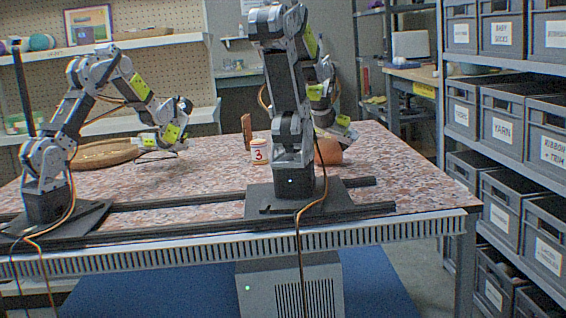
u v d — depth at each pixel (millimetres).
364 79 4267
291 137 944
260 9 849
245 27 4308
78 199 1082
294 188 960
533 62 1225
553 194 1402
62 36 1996
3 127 2071
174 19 2022
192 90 2107
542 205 1367
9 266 866
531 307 1356
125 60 1110
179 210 1054
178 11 2015
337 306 1358
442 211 915
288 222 920
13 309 2045
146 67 2064
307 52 1004
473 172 1697
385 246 2385
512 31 1334
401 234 898
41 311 2024
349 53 4449
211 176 1296
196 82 2099
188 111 1351
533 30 1230
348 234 889
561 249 1200
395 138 1528
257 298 1335
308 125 957
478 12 1545
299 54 1015
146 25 2018
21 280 2067
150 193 1195
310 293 1341
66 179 976
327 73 1086
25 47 1837
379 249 1887
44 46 1824
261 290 1329
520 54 1294
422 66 2691
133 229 917
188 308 1585
